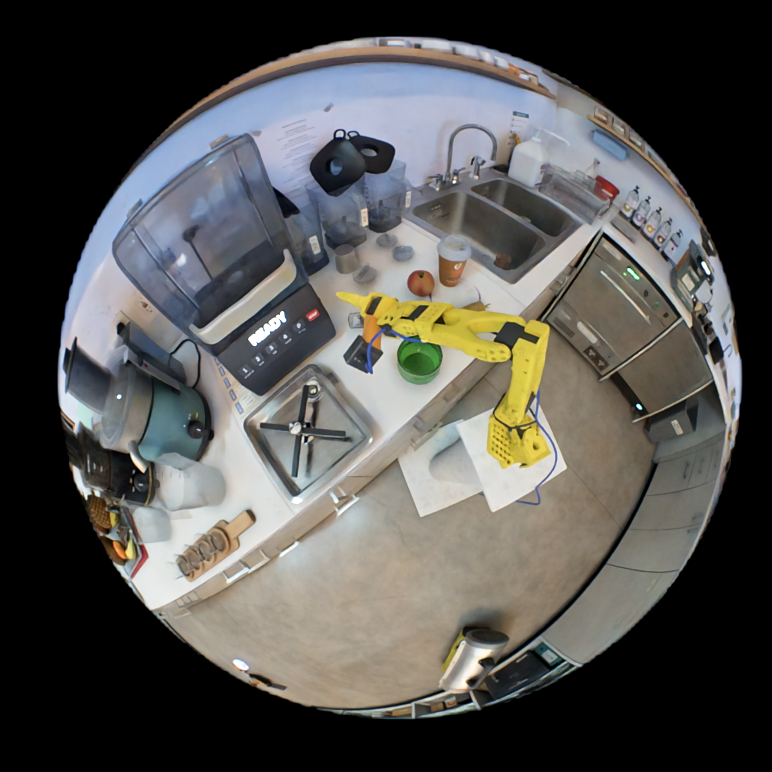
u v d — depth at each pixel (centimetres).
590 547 102.7
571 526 110.6
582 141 74.0
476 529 115.5
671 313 70.0
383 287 58.8
